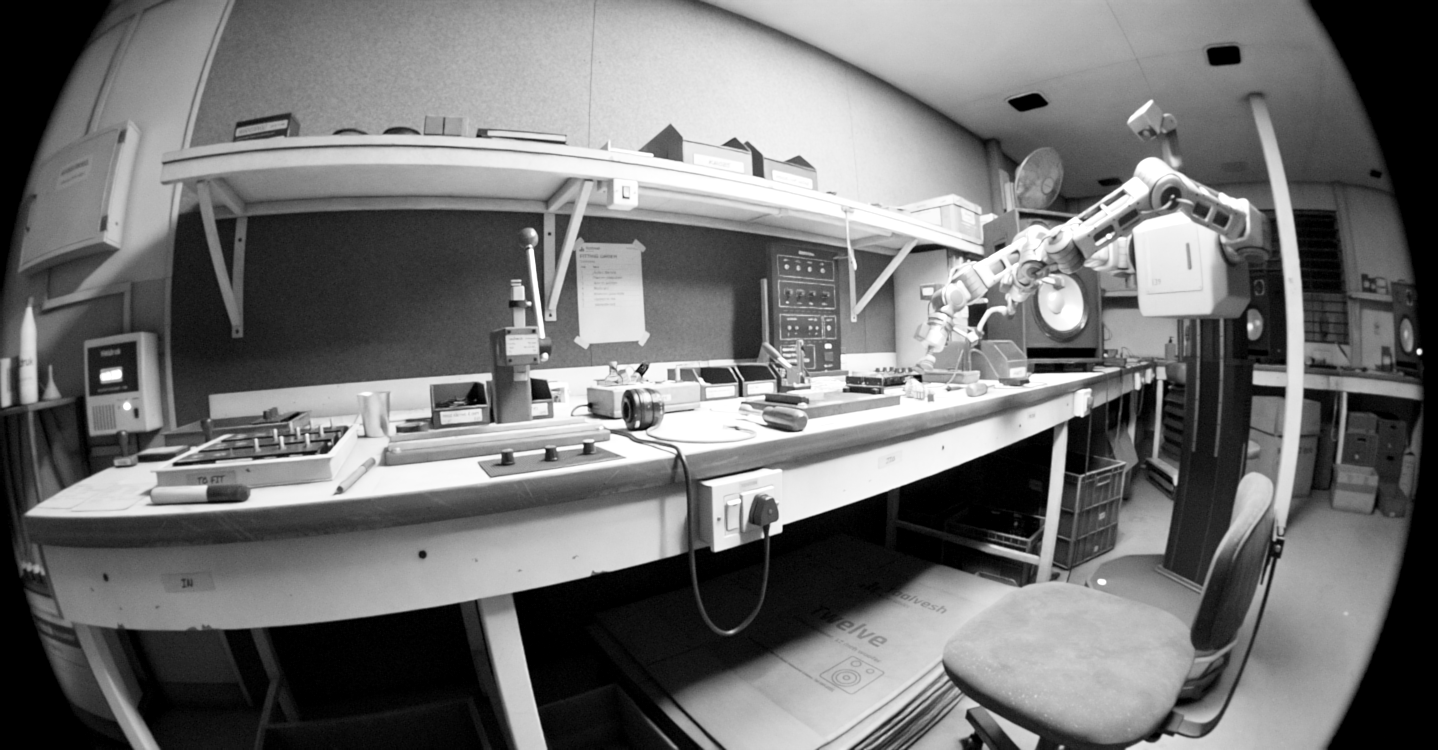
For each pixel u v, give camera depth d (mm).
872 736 851
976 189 2688
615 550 564
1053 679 547
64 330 521
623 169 1079
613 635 1224
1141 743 712
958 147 2572
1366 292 1221
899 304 2195
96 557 216
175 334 789
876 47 1865
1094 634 622
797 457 696
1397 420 872
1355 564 724
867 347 2125
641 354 1544
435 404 930
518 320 661
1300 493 1612
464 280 1238
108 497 274
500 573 490
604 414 931
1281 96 1043
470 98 1188
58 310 494
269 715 701
